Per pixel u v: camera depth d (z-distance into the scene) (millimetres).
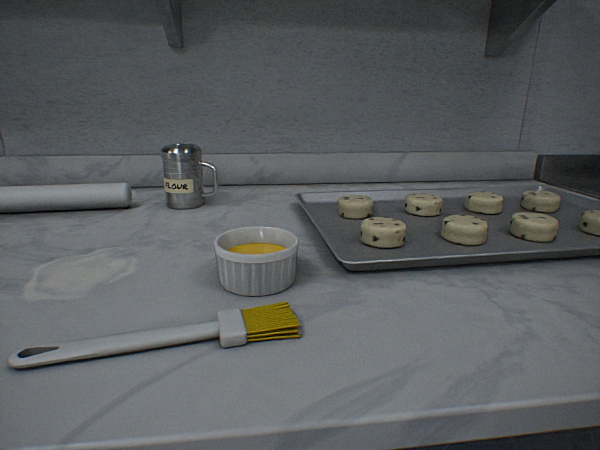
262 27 808
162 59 803
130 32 780
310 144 895
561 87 930
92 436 230
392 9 830
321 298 390
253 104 852
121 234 563
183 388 269
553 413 264
